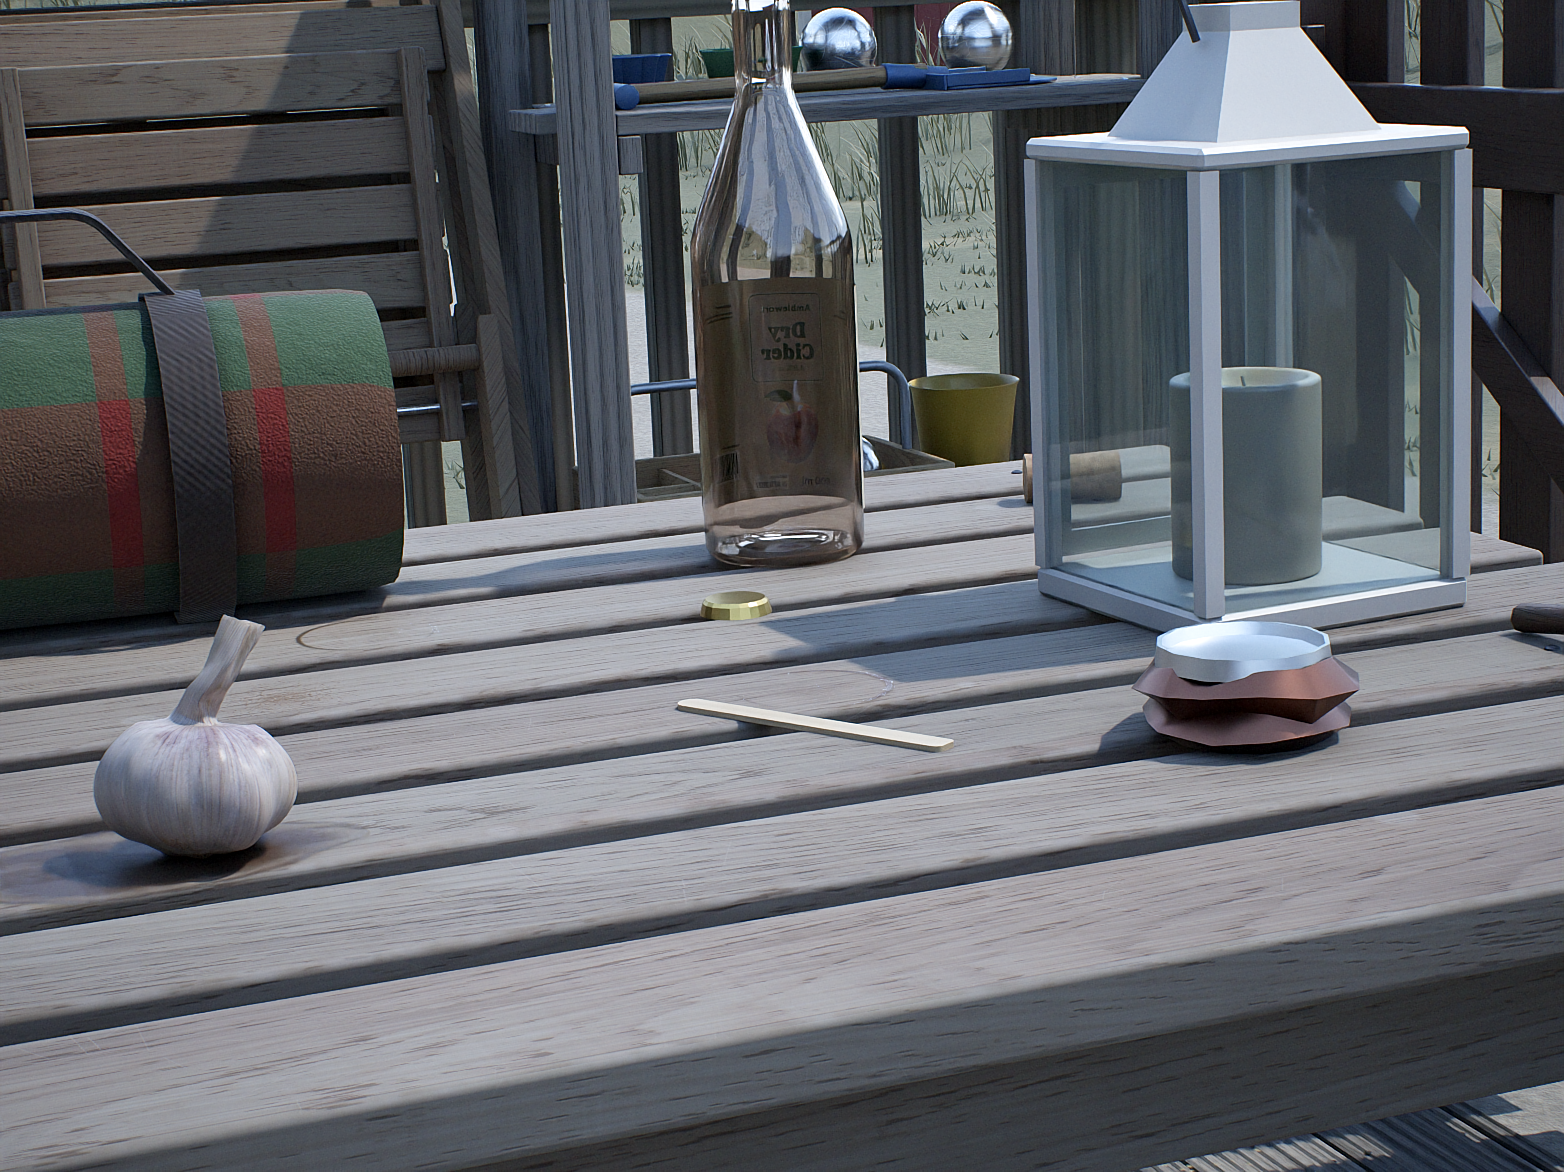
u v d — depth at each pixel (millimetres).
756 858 827
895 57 2824
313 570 1168
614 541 1323
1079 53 2898
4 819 902
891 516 1330
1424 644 1042
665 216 2768
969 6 2661
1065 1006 724
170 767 828
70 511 1118
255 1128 652
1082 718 963
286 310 1169
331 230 2452
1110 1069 798
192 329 1143
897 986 718
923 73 2526
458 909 794
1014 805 867
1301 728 904
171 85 2406
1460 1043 840
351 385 1150
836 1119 770
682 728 974
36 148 2368
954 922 764
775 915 801
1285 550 1094
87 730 1007
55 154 2373
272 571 1162
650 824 878
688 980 729
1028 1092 790
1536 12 2276
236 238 2424
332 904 803
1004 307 2930
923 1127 780
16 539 1116
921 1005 709
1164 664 922
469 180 2497
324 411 1144
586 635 1139
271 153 2434
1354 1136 2399
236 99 2424
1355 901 766
